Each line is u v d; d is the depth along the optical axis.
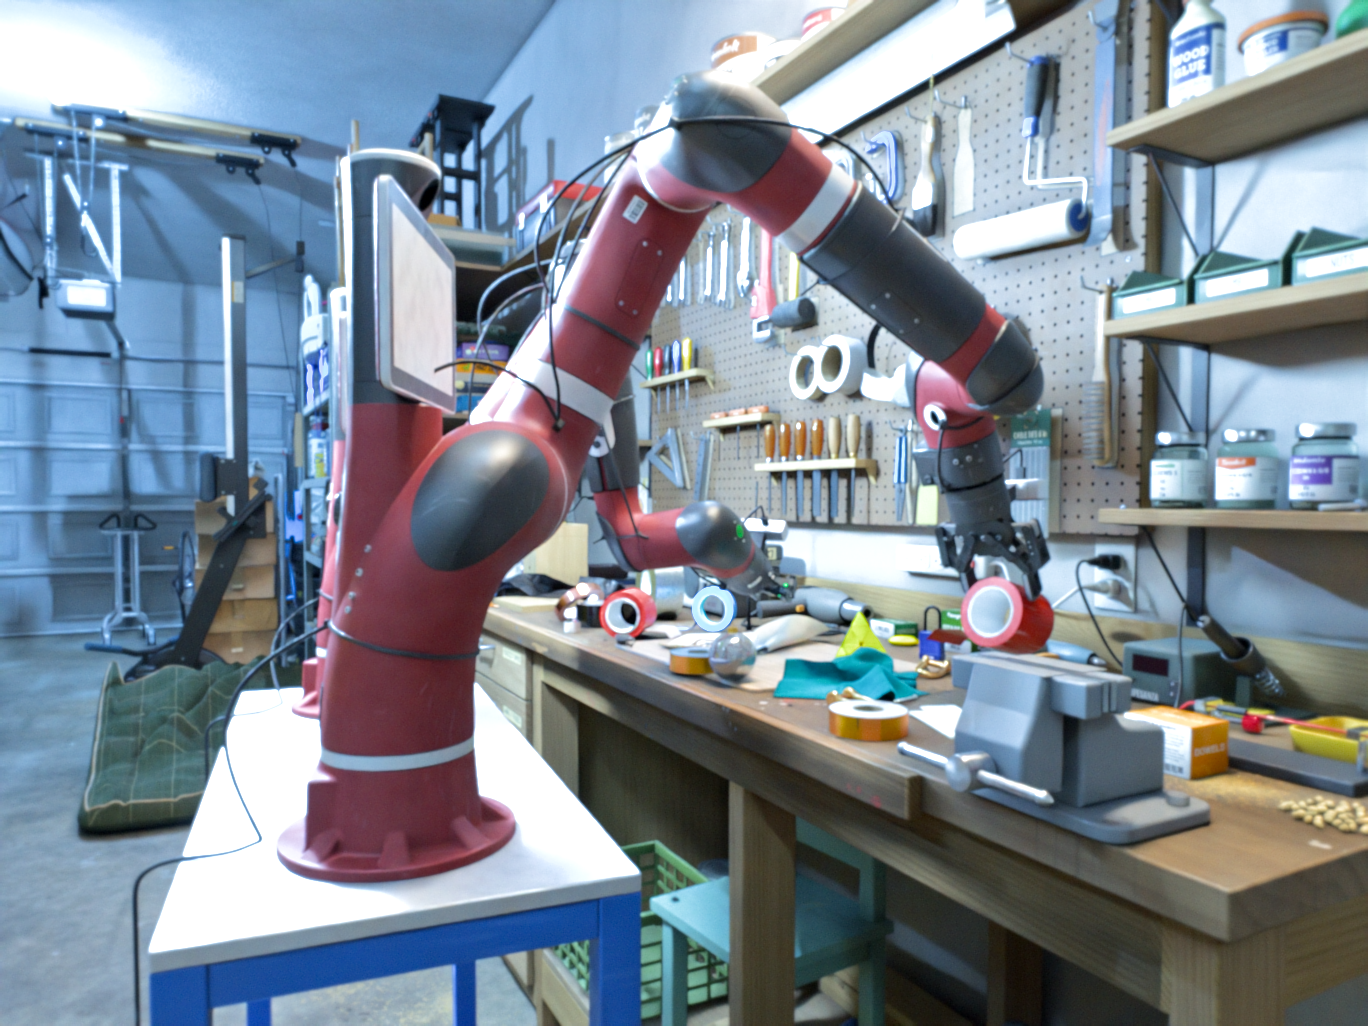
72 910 2.643
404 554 0.765
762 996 1.273
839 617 1.874
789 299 2.056
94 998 2.181
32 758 4.169
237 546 4.184
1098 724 0.751
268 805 0.933
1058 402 1.469
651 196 0.987
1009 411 0.992
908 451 1.778
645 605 1.714
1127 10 1.349
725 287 2.338
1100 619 1.406
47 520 7.831
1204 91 1.177
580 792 2.071
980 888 0.868
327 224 6.409
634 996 0.770
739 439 2.329
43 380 7.791
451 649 0.791
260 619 4.724
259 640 4.723
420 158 0.801
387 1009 2.137
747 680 1.314
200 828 0.868
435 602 0.768
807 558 2.158
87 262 7.565
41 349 7.683
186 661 4.119
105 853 3.064
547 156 3.672
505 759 1.098
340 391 1.237
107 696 3.853
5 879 2.855
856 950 1.469
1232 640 1.082
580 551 2.464
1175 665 1.152
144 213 6.248
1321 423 1.056
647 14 2.855
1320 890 0.678
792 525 2.210
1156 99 1.340
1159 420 1.366
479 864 0.785
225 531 4.024
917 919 1.847
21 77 4.218
